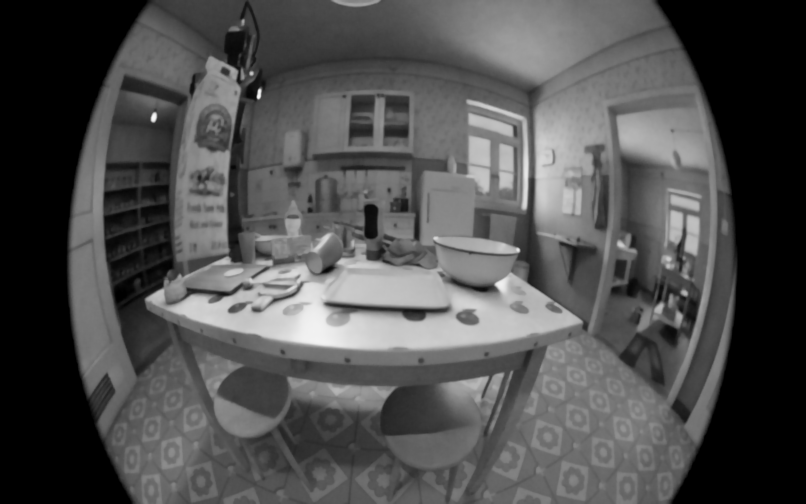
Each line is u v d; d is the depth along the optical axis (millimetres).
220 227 181
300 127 2164
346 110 1914
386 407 519
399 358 274
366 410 981
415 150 2359
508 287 499
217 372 916
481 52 1708
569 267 1811
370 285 484
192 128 115
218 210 175
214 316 269
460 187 1925
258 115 2032
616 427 488
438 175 1887
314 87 2053
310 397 1000
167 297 242
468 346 281
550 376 1101
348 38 1605
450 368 366
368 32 1545
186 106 799
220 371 937
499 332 305
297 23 1163
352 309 371
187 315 241
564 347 1367
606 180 1196
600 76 863
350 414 942
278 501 412
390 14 1285
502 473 592
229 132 173
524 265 2467
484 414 936
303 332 286
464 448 389
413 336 301
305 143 2197
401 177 2413
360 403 1022
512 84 2175
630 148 1874
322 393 1048
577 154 1561
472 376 380
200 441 438
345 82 2084
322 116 1908
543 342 296
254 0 613
